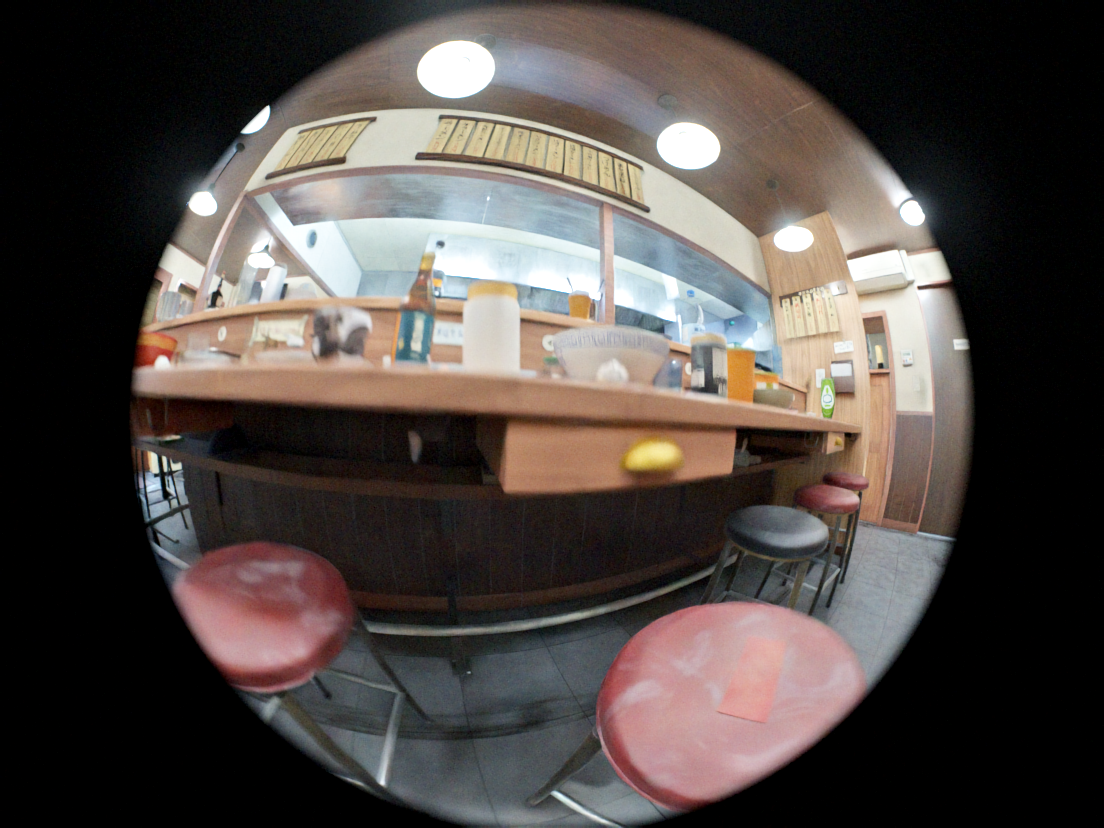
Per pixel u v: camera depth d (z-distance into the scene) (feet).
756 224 4.571
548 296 9.883
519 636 2.506
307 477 1.529
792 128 1.462
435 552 2.749
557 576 3.267
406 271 8.700
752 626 0.657
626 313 11.041
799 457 3.960
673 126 1.845
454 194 3.199
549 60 1.541
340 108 1.501
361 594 2.384
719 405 1.164
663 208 3.805
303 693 0.773
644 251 4.699
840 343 3.463
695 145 2.152
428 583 2.708
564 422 0.934
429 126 2.358
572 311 2.668
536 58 1.497
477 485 2.009
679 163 2.475
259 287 5.730
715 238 4.303
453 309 2.041
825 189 2.328
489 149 2.683
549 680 1.841
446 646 2.146
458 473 2.493
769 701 0.292
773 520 1.690
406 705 1.206
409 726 0.984
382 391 0.704
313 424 2.258
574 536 3.328
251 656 0.225
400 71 1.254
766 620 0.663
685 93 1.784
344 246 5.953
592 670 1.982
